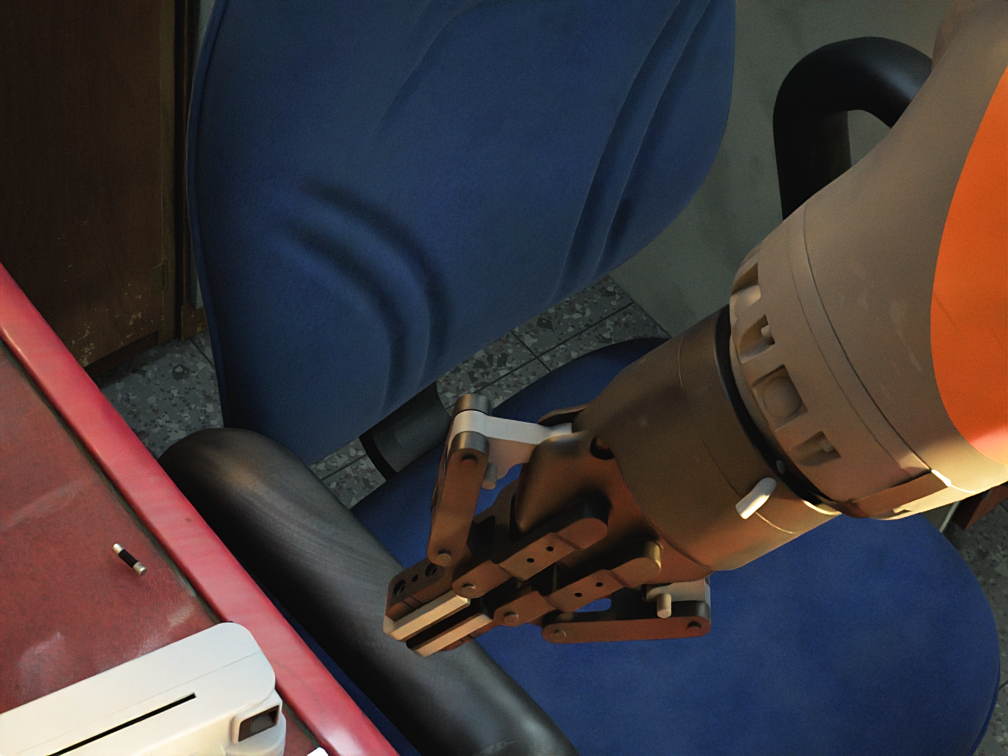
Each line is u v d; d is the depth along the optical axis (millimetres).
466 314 1222
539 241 1232
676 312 2024
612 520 598
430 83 1074
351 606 933
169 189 1777
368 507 1323
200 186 1002
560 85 1164
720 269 1925
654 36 1196
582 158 1212
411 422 1444
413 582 641
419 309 1166
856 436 514
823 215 524
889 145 515
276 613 857
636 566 601
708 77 1253
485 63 1106
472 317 1232
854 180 523
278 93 973
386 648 923
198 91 969
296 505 960
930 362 492
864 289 501
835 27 1622
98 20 1515
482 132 1132
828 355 509
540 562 606
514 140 1158
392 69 1037
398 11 1014
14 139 1547
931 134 494
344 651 931
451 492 590
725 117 1302
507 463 590
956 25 540
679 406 554
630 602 639
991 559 1924
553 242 1246
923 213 488
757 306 530
